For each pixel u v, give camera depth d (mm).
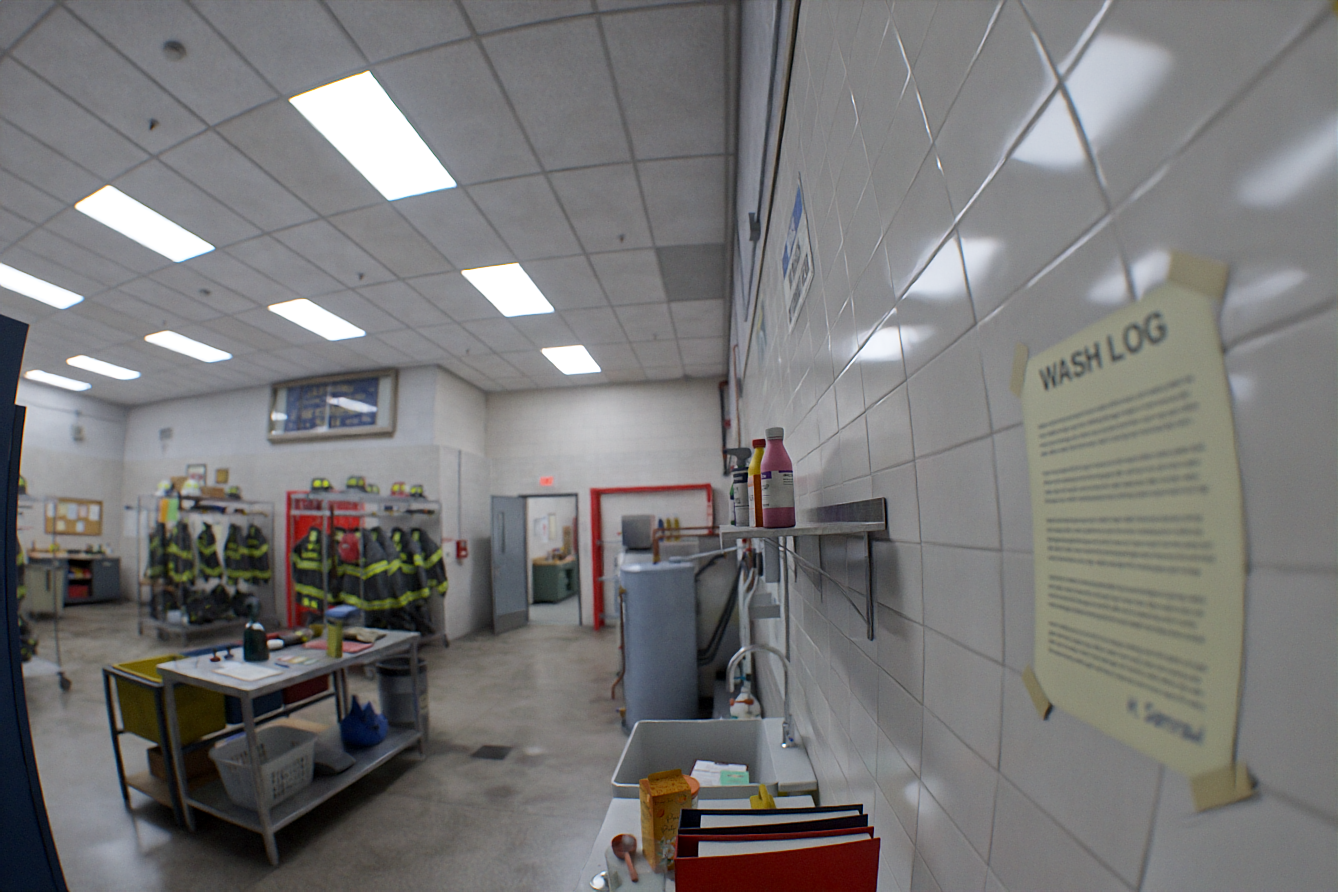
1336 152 103
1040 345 373
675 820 1005
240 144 2552
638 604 3870
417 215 3717
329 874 1758
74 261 3180
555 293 5369
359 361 7026
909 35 512
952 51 425
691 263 4854
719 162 3357
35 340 4461
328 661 2451
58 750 1981
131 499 7817
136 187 2606
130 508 7780
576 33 2234
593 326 6359
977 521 500
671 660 3785
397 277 4681
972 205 458
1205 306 199
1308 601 136
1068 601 336
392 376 7368
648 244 4465
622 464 8811
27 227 2506
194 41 1717
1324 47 92
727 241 4442
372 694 4479
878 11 586
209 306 4664
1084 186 287
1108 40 222
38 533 5878
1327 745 110
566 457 8917
